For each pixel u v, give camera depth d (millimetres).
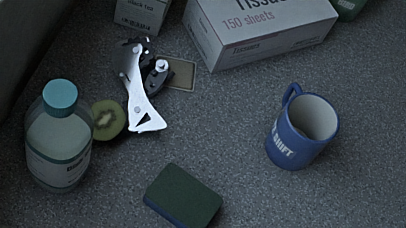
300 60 954
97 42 875
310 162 835
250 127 864
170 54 896
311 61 959
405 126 940
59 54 848
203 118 852
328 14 918
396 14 1076
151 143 811
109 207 749
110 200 754
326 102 802
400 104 961
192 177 767
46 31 836
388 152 904
